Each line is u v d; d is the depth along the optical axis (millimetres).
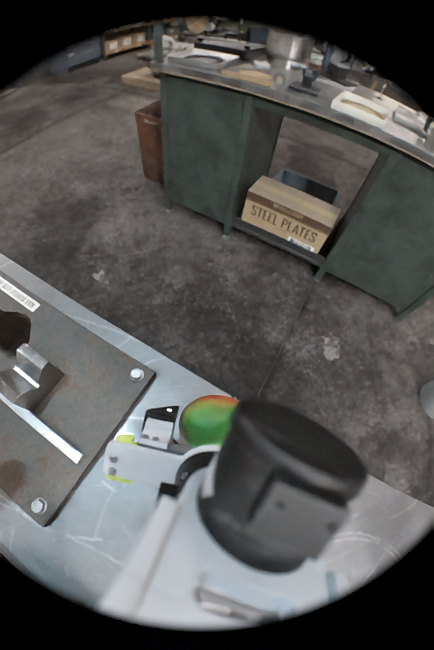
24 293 401
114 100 2847
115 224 1776
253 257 1705
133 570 65
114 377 347
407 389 1326
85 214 1811
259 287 1589
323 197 1761
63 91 3029
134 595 58
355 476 84
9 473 280
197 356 1348
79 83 3188
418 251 1162
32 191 1922
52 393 330
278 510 72
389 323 1526
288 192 1472
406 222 1101
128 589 59
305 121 1018
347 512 68
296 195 1464
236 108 1120
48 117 2598
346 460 94
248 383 1296
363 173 2364
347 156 2506
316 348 1413
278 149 2436
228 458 98
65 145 2279
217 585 79
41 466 288
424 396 1265
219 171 1425
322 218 1380
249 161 1414
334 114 913
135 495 294
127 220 1802
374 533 282
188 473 171
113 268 1589
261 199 1451
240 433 94
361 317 1533
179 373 370
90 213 1819
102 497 290
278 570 83
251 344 1400
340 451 101
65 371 346
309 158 2400
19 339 362
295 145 2511
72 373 345
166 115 1303
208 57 1141
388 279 1364
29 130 2441
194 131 1311
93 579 246
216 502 95
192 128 1303
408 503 299
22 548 251
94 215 1810
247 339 1413
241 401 113
